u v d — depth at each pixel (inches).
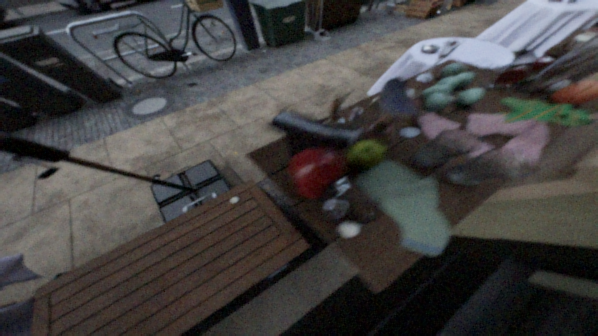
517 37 64.26
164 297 22.12
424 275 24.95
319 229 13.28
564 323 25.69
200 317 20.63
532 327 25.69
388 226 13.05
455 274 22.17
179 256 24.89
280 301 36.69
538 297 27.58
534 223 18.13
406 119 19.75
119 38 77.33
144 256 25.50
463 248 25.81
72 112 87.24
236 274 23.05
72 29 72.78
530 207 17.26
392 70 51.37
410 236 12.46
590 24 55.26
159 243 26.19
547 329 25.46
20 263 36.39
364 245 12.40
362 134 17.70
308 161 7.88
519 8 61.34
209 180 51.47
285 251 24.19
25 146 18.83
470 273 20.66
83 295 22.91
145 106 85.44
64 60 70.33
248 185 31.02
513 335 25.36
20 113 80.52
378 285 10.99
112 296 22.60
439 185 14.70
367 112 20.95
